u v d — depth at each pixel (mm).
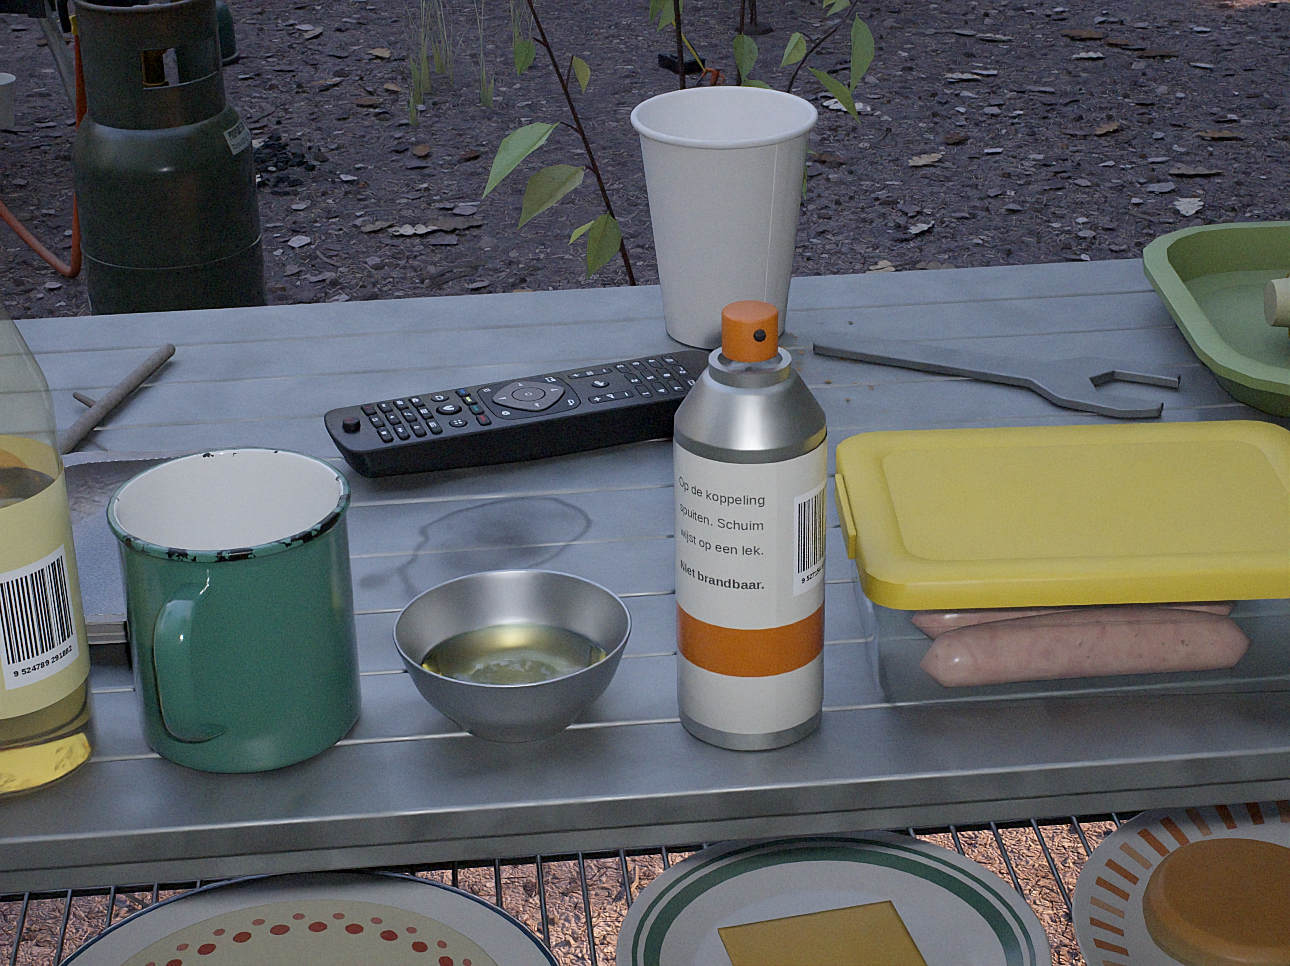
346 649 849
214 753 835
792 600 825
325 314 1229
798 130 1127
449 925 1129
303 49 4593
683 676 852
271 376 1160
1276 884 1128
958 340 1181
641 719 870
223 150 3000
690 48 4264
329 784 835
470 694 830
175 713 795
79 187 3020
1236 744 847
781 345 1181
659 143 1131
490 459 1053
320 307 1238
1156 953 1112
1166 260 1190
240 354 1184
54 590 809
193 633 815
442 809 821
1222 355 1082
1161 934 1111
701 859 1169
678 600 842
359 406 1071
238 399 1134
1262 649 905
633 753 849
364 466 1033
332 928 1127
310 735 842
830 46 4538
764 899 1159
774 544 812
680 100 1187
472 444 1046
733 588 820
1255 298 1212
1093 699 876
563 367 1161
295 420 1112
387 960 1111
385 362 1171
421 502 1036
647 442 1082
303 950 1119
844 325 1202
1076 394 1106
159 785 837
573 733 862
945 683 870
